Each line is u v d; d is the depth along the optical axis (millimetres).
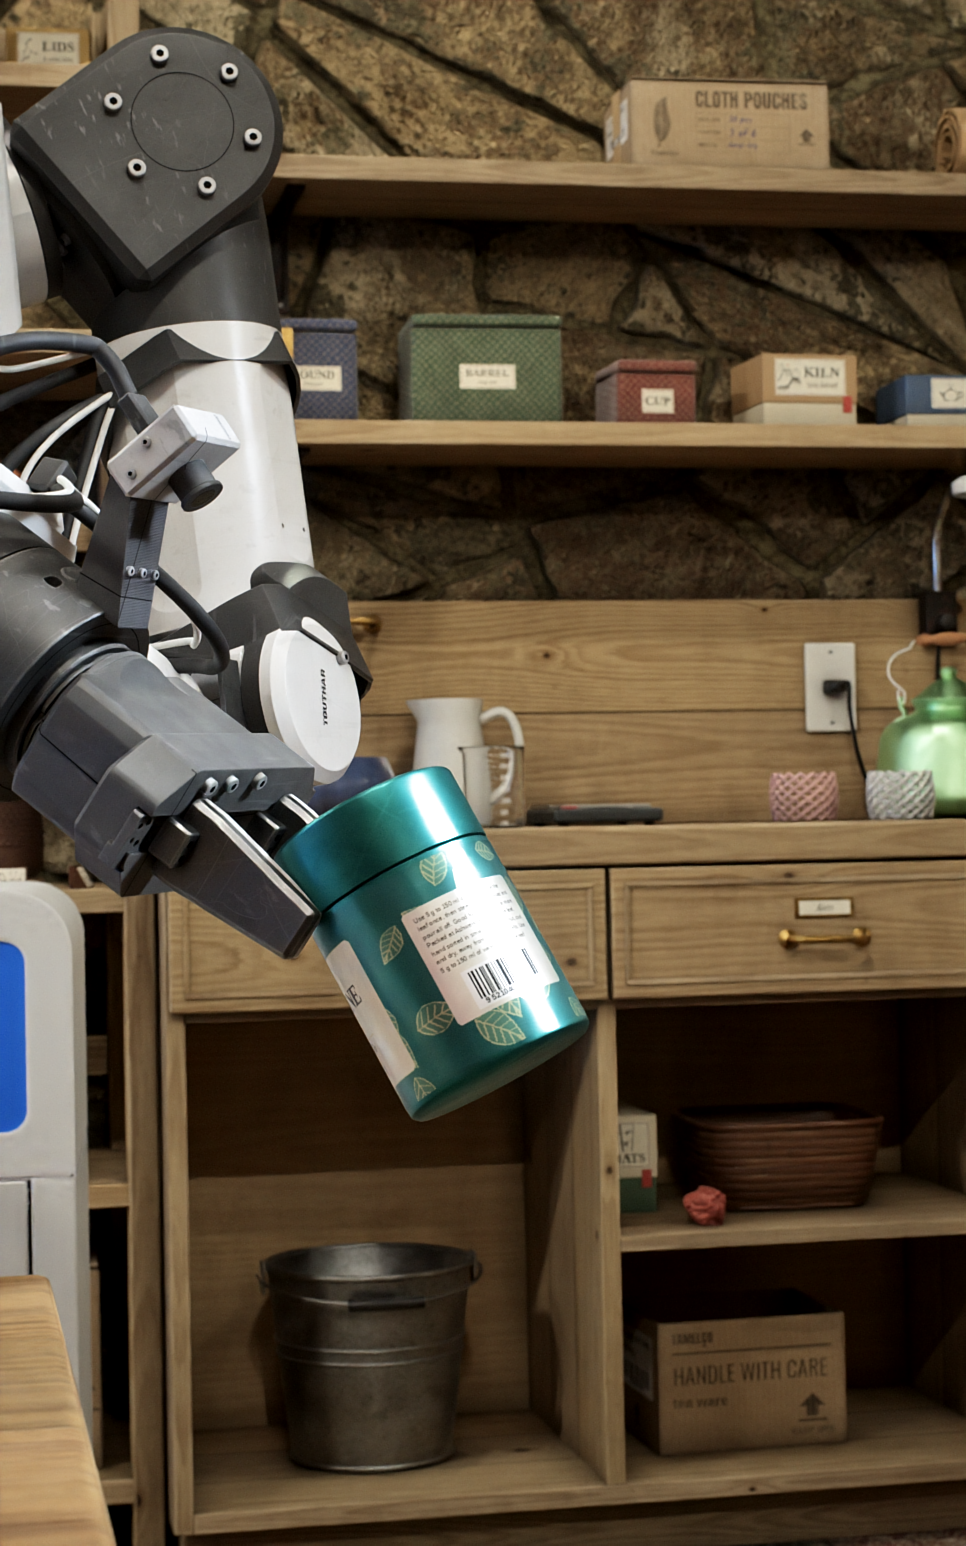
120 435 1285
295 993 3101
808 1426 3362
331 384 3425
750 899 3214
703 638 3670
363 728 3575
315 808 3223
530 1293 3583
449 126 3652
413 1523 3174
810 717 3688
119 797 939
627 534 3679
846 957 3235
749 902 3213
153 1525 3144
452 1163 3592
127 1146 3156
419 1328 3263
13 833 3269
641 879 3188
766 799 3681
